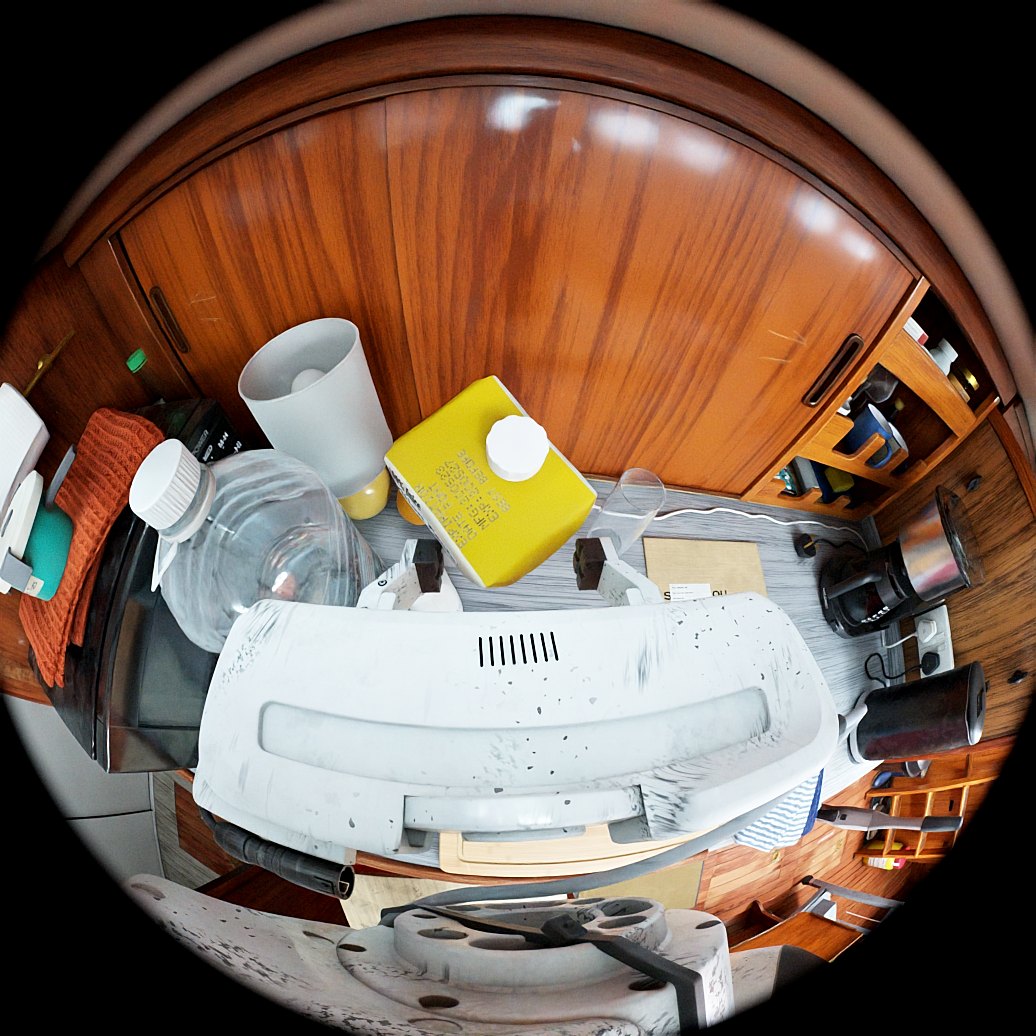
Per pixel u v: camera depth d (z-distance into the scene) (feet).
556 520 0.394
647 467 1.684
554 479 0.402
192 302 0.816
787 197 0.448
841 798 2.637
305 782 0.170
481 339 1.110
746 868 2.328
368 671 0.265
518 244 0.787
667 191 0.570
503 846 0.885
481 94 0.368
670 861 0.182
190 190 0.385
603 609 0.339
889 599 1.067
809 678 0.224
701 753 0.209
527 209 0.685
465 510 0.395
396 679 0.262
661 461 1.629
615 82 0.287
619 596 0.431
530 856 0.865
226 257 0.699
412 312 1.007
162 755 0.505
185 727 0.680
